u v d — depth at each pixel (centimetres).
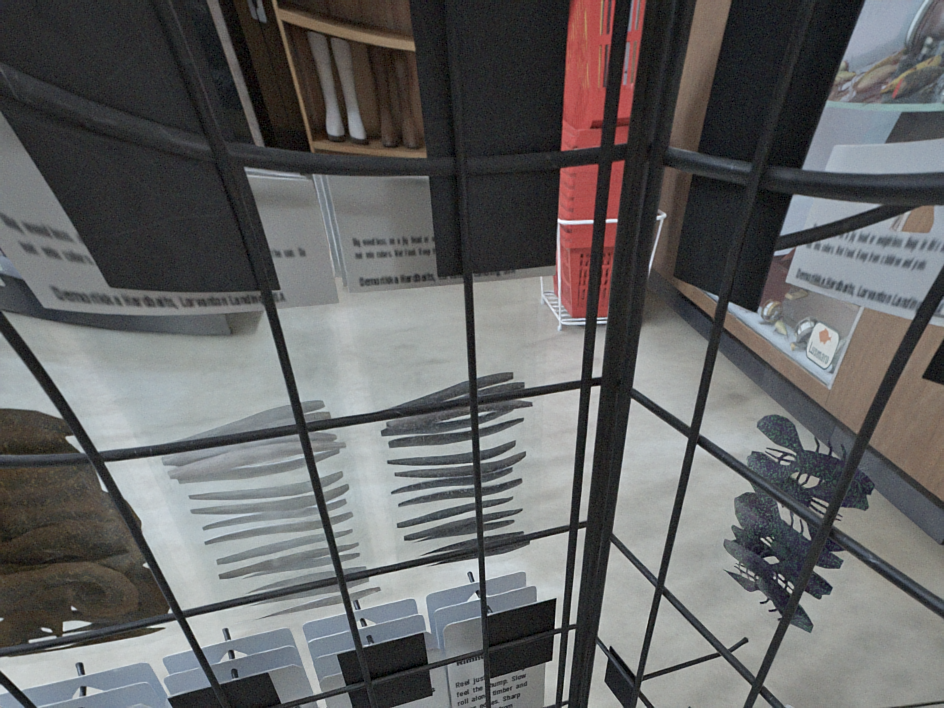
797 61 18.3
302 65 415.2
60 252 23.3
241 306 25.5
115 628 28.2
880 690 98.5
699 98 204.7
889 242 25.2
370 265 27.4
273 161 20.3
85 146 19.6
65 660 101.8
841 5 18.0
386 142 408.8
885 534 130.2
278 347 22.9
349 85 408.5
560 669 42.7
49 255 23.3
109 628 28.2
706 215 22.1
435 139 21.7
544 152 22.9
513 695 49.5
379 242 27.0
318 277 25.8
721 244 21.7
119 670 39.1
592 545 35.7
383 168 21.2
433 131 21.6
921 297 24.5
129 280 21.1
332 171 20.9
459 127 21.2
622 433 29.9
